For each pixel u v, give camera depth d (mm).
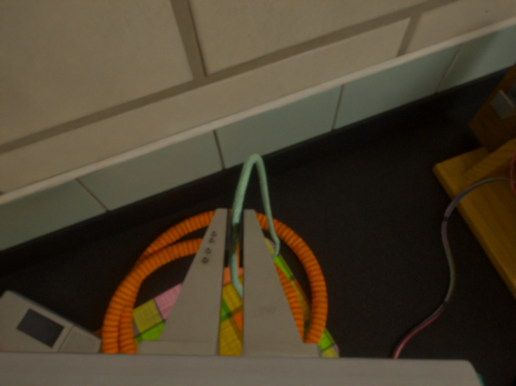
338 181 564
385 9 379
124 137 403
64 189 426
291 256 525
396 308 493
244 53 361
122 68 327
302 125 491
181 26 314
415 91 520
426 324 479
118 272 528
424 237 526
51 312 490
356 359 108
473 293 495
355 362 107
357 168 571
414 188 554
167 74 351
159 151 430
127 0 278
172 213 554
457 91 550
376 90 483
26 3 255
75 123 363
